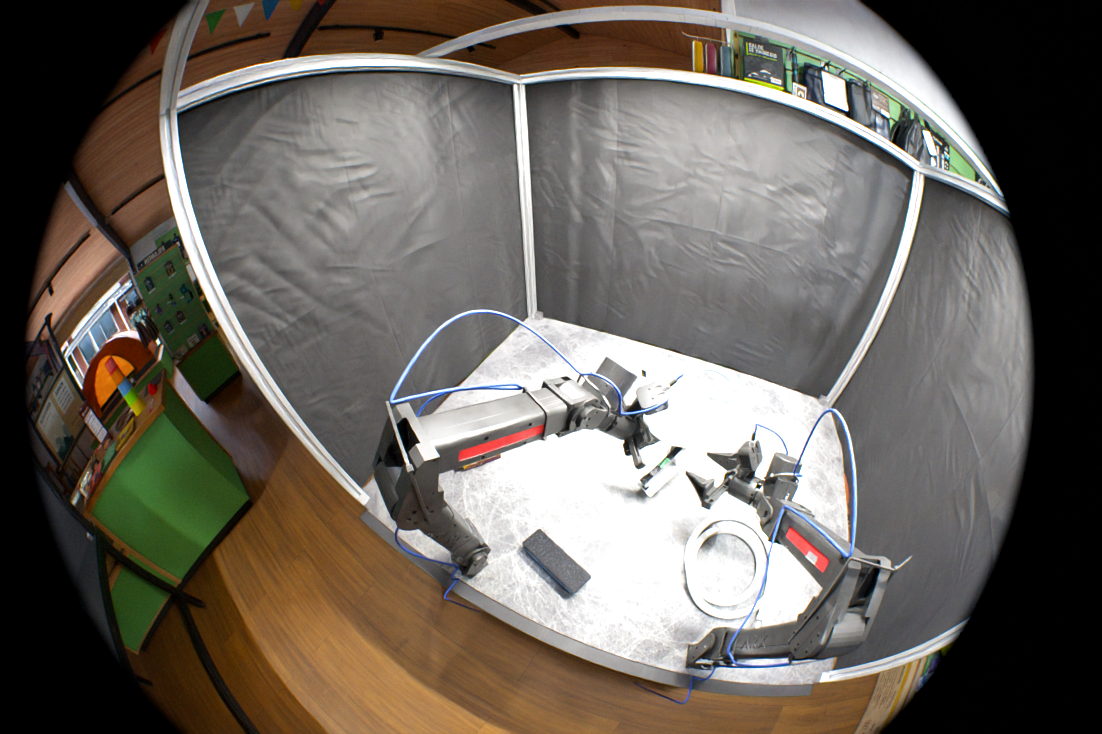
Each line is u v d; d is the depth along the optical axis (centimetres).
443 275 76.5
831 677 16.7
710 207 69.9
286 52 107.1
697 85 48.6
